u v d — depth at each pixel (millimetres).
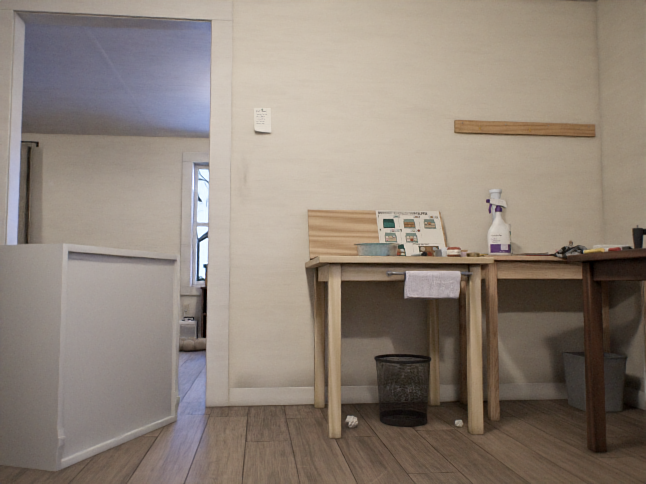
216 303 2964
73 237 6189
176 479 1833
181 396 3198
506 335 3134
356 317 3054
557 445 2229
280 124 3081
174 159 6360
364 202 3101
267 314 3005
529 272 2711
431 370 2971
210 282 2968
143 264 2434
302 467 1956
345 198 3091
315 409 2868
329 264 2368
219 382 2938
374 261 2353
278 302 3016
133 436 2316
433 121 3173
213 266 2975
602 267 2119
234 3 3099
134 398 2356
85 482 1804
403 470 1925
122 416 2279
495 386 2646
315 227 2964
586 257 2135
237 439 2309
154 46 3948
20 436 1961
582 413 2787
